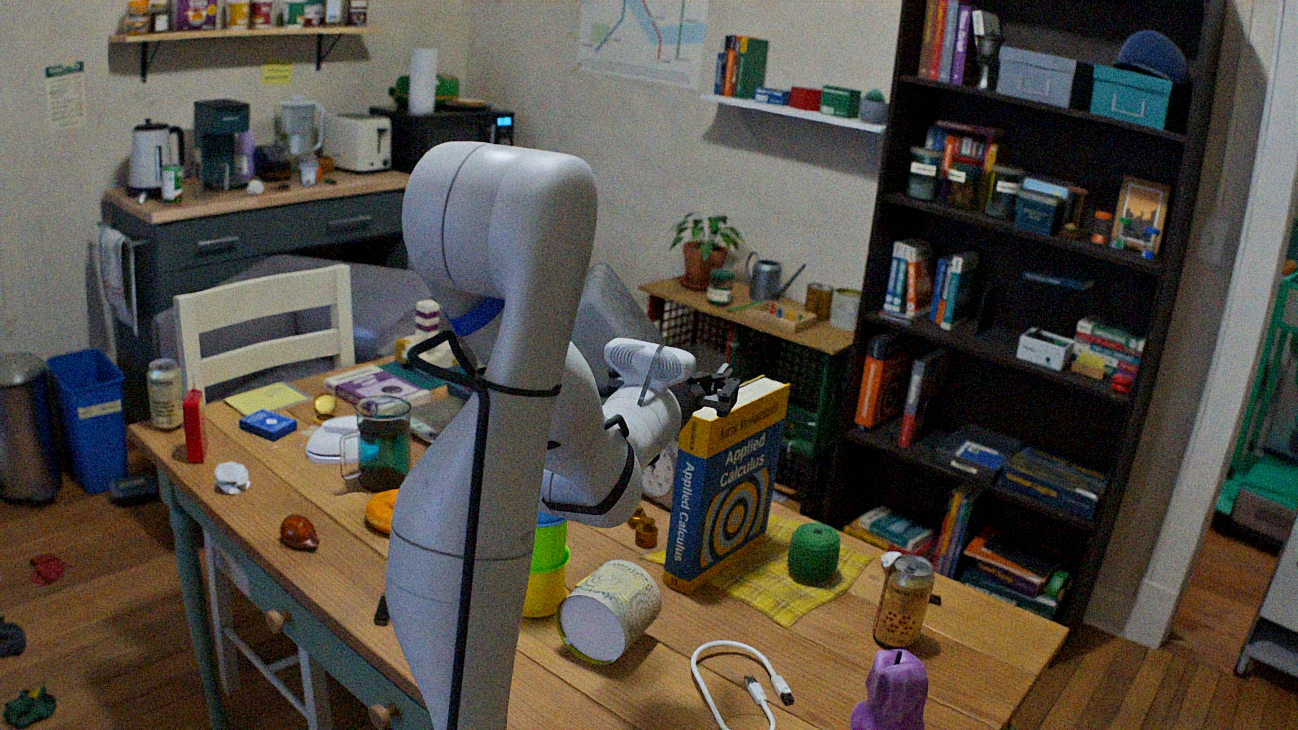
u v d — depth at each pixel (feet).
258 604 4.510
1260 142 6.828
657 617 4.273
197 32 8.980
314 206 9.806
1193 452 7.772
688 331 10.852
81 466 8.799
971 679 3.981
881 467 9.860
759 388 4.609
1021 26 7.923
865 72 9.191
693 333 10.945
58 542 8.016
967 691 3.898
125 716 6.115
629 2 10.836
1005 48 7.183
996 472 8.107
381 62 11.740
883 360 8.735
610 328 7.668
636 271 11.642
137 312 9.163
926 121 8.510
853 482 9.524
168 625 7.241
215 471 4.836
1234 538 10.536
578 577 4.515
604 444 2.512
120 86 9.077
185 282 8.832
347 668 3.995
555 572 4.160
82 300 9.457
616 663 3.927
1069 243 7.225
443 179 1.800
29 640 6.617
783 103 9.423
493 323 2.127
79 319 9.486
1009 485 8.096
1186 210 6.881
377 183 10.305
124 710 6.172
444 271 1.851
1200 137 6.719
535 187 1.760
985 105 8.332
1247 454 11.881
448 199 1.794
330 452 5.262
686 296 9.861
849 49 9.241
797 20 9.533
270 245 9.514
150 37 8.570
